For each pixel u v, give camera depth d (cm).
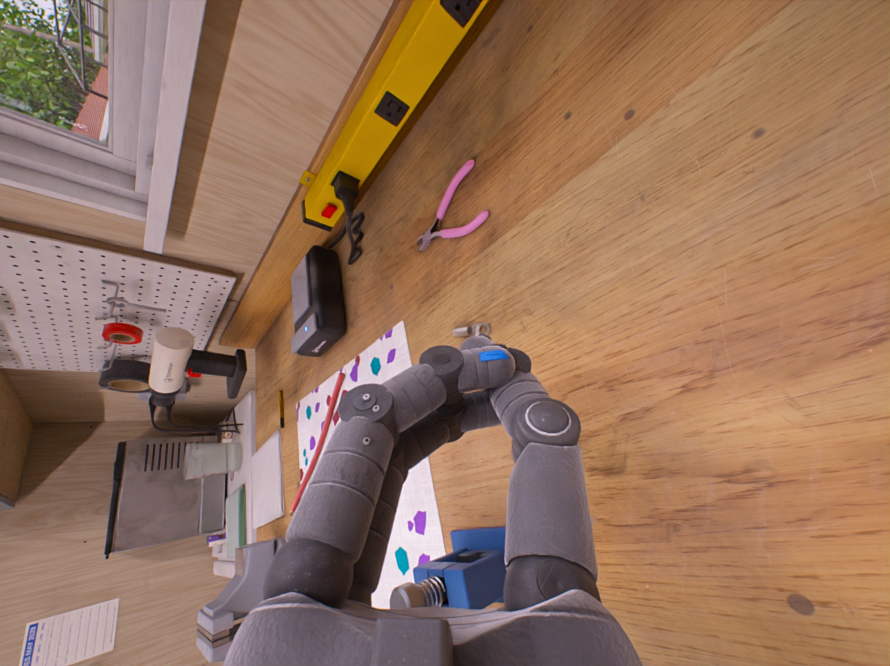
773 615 17.3
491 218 34.4
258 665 7.7
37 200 47.9
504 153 33.9
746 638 18.0
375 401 14.1
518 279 31.2
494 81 35.9
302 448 64.6
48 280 58.7
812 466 16.8
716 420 19.7
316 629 8.1
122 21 37.4
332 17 36.0
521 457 13.5
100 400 114.7
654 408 22.1
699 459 20.2
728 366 19.6
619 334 24.2
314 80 41.0
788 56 18.9
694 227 21.4
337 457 12.1
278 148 47.7
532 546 10.7
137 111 45.4
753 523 18.2
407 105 39.9
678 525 20.6
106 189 51.2
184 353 66.3
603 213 25.9
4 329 68.2
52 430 124.4
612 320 24.6
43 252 53.2
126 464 111.5
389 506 14.4
